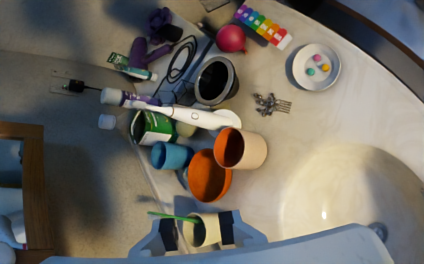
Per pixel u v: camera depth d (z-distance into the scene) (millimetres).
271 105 493
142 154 681
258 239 134
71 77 774
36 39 698
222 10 1046
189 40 747
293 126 464
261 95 517
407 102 300
